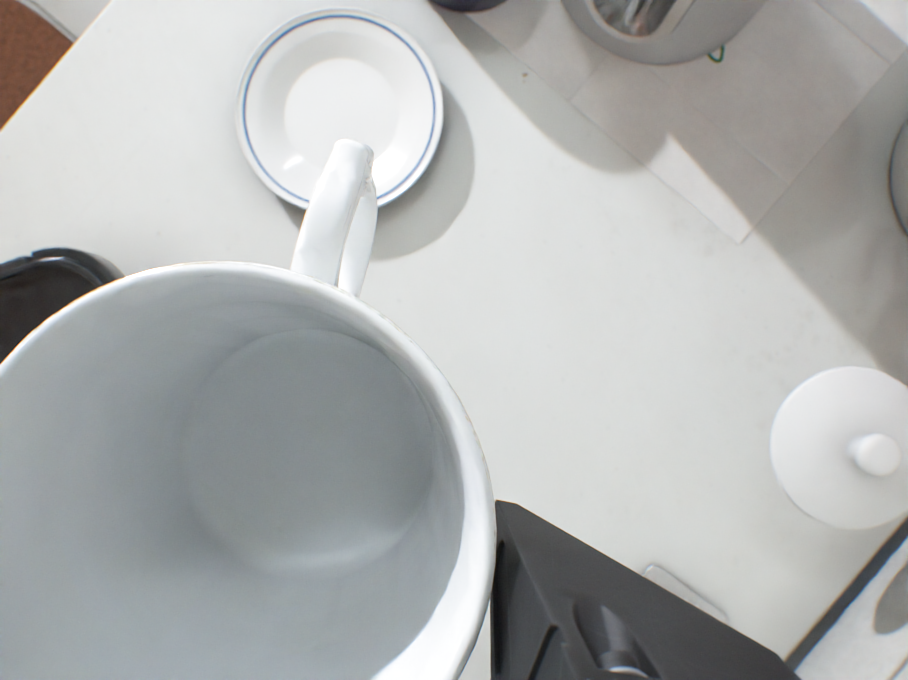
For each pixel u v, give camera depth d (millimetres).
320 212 121
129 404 155
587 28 420
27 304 352
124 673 133
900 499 358
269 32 433
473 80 432
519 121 431
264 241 432
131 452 163
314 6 433
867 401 355
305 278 113
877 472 335
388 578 172
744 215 430
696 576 429
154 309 124
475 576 116
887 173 429
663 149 430
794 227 430
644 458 429
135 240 433
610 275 430
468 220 431
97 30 434
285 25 419
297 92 428
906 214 418
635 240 430
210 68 433
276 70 423
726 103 430
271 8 433
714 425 429
